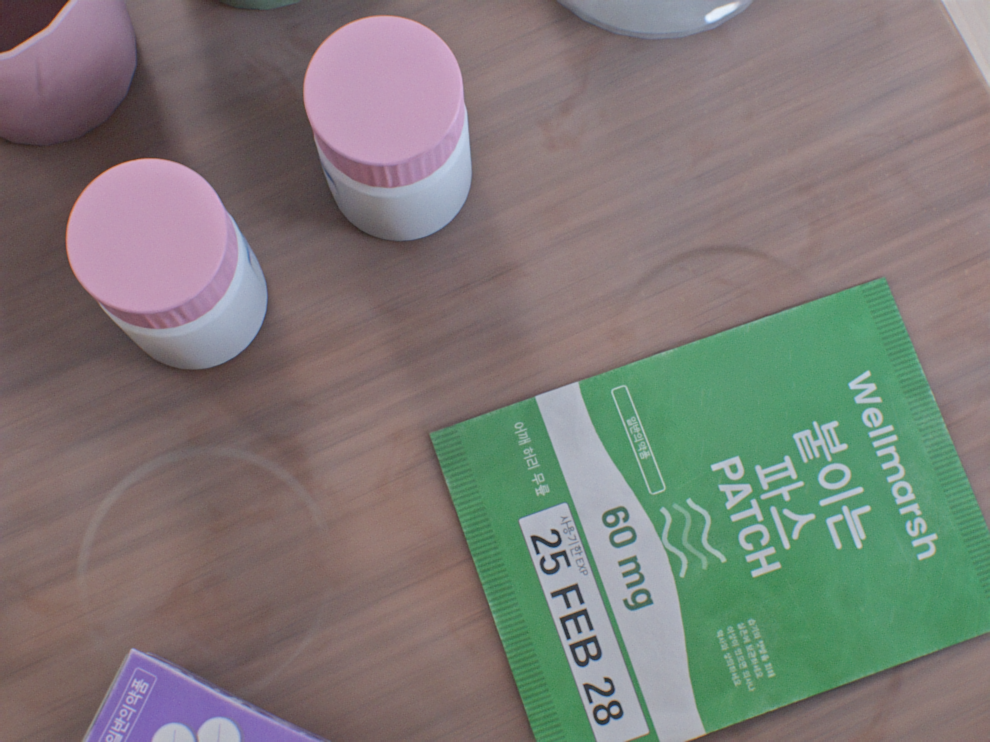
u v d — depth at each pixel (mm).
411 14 532
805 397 504
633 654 489
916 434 504
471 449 502
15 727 489
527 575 494
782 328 510
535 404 505
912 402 506
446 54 454
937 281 514
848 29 531
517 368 509
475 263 516
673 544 493
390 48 454
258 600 496
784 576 492
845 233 517
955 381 508
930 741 487
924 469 501
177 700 466
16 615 495
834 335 509
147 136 524
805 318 510
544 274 515
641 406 504
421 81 453
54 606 496
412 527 500
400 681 491
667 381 506
